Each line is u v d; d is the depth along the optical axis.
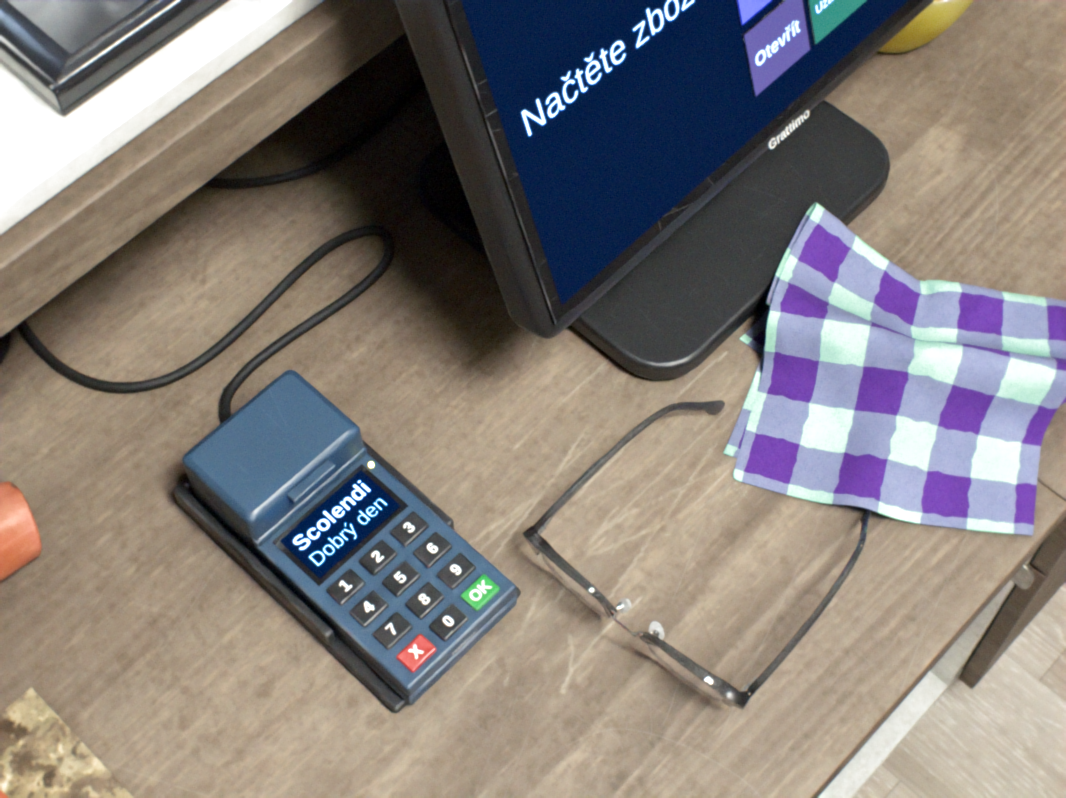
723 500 0.865
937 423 0.869
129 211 0.717
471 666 0.818
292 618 0.832
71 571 0.846
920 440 0.866
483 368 0.907
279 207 0.964
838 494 0.858
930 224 0.955
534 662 0.819
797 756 0.794
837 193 0.942
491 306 0.928
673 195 0.788
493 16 0.661
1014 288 0.932
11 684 0.815
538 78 0.693
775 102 0.815
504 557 0.849
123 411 0.894
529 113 0.697
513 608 0.834
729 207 0.938
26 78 0.708
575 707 0.807
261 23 0.724
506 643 0.824
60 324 0.923
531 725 0.802
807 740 0.798
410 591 0.804
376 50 0.783
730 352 0.911
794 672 0.816
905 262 0.942
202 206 0.965
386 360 0.910
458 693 0.811
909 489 0.860
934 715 1.737
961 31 1.032
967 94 1.005
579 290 0.768
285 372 0.838
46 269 0.699
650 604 0.835
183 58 0.724
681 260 0.919
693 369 0.906
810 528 0.856
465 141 0.695
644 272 0.915
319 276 0.939
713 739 0.798
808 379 0.888
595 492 0.867
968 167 0.976
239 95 0.725
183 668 0.819
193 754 0.796
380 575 0.809
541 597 0.837
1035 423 0.875
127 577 0.844
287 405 0.827
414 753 0.796
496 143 0.691
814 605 0.834
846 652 0.821
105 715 0.806
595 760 0.793
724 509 0.862
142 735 0.801
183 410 0.894
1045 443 0.881
